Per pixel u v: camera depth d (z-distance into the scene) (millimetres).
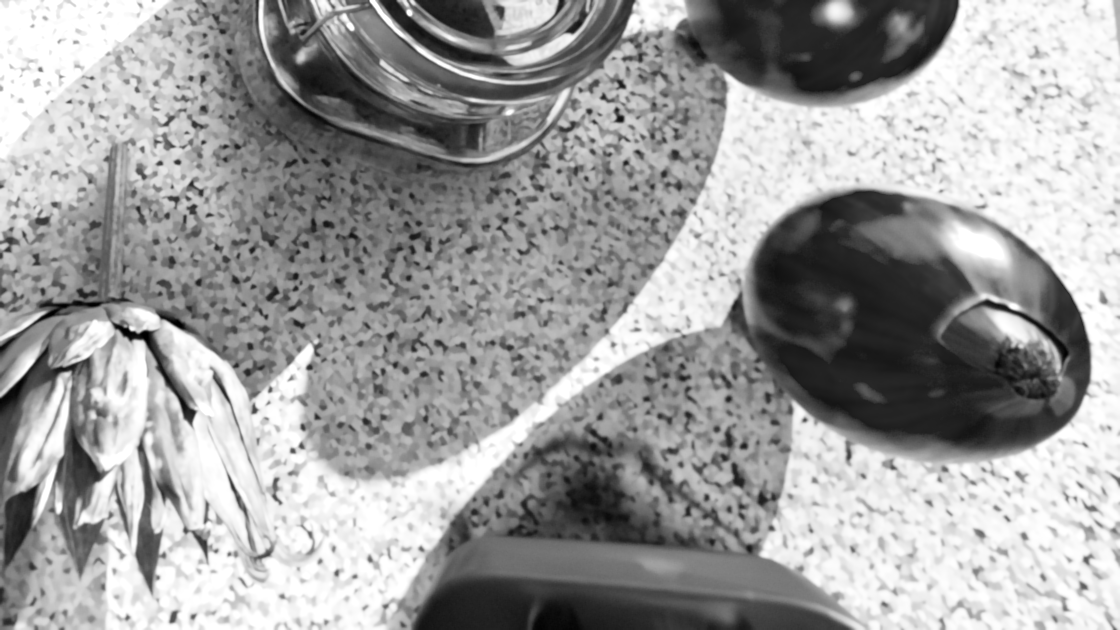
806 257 321
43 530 326
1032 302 300
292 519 336
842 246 315
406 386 352
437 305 361
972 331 296
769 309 328
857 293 308
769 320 328
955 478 366
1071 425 377
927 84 408
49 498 329
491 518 343
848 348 308
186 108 370
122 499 248
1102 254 396
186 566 328
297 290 356
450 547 339
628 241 376
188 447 259
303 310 355
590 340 364
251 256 358
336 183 369
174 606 325
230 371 297
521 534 343
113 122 365
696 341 368
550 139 383
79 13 375
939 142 402
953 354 296
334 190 368
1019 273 304
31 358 279
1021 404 292
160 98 369
